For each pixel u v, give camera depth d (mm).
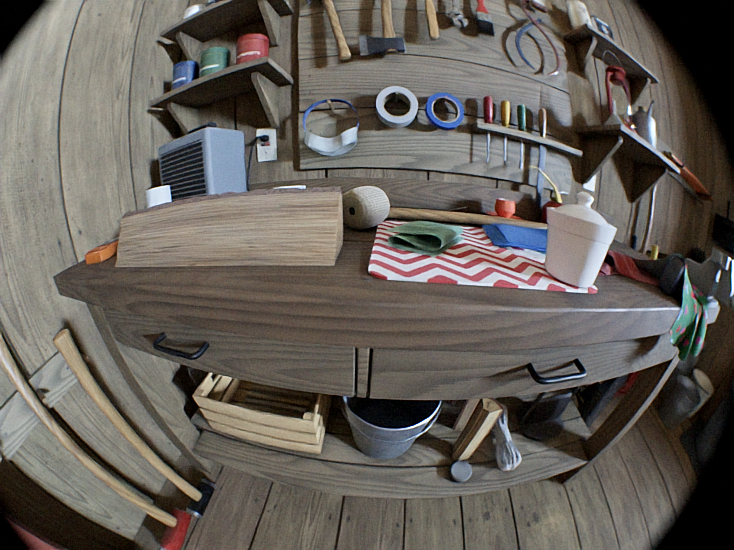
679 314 124
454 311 189
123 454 465
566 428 578
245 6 388
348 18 467
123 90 396
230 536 480
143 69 429
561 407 595
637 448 401
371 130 635
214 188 542
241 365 331
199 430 720
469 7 371
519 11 319
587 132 434
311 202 286
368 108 607
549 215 214
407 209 509
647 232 478
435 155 637
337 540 513
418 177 693
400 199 702
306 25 490
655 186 383
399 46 459
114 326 375
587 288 197
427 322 197
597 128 375
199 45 523
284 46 547
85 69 227
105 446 406
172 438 593
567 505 402
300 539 510
